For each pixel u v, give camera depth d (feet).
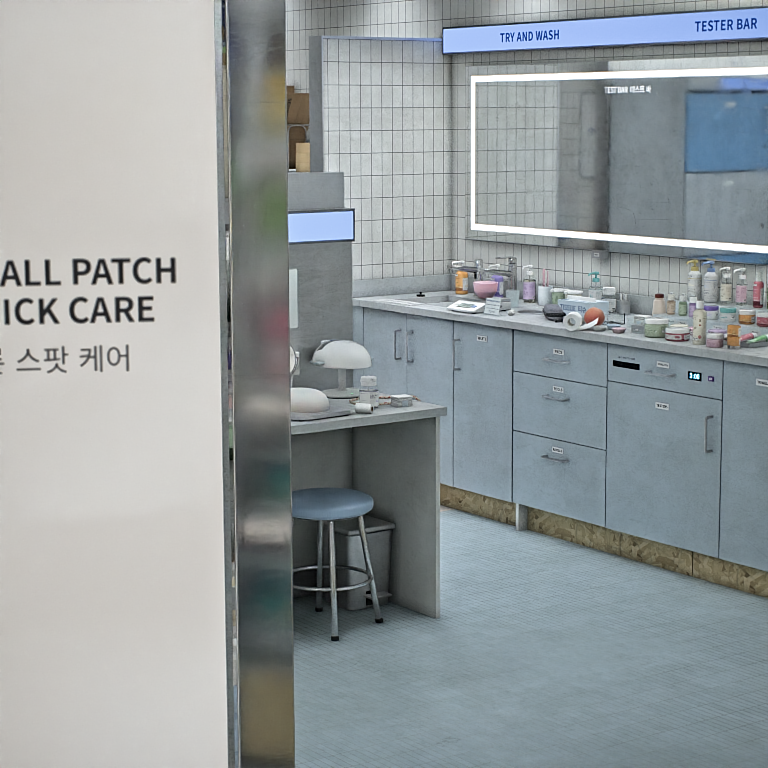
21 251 5.664
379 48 27.663
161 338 5.777
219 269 5.762
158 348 5.780
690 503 22.248
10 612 5.828
